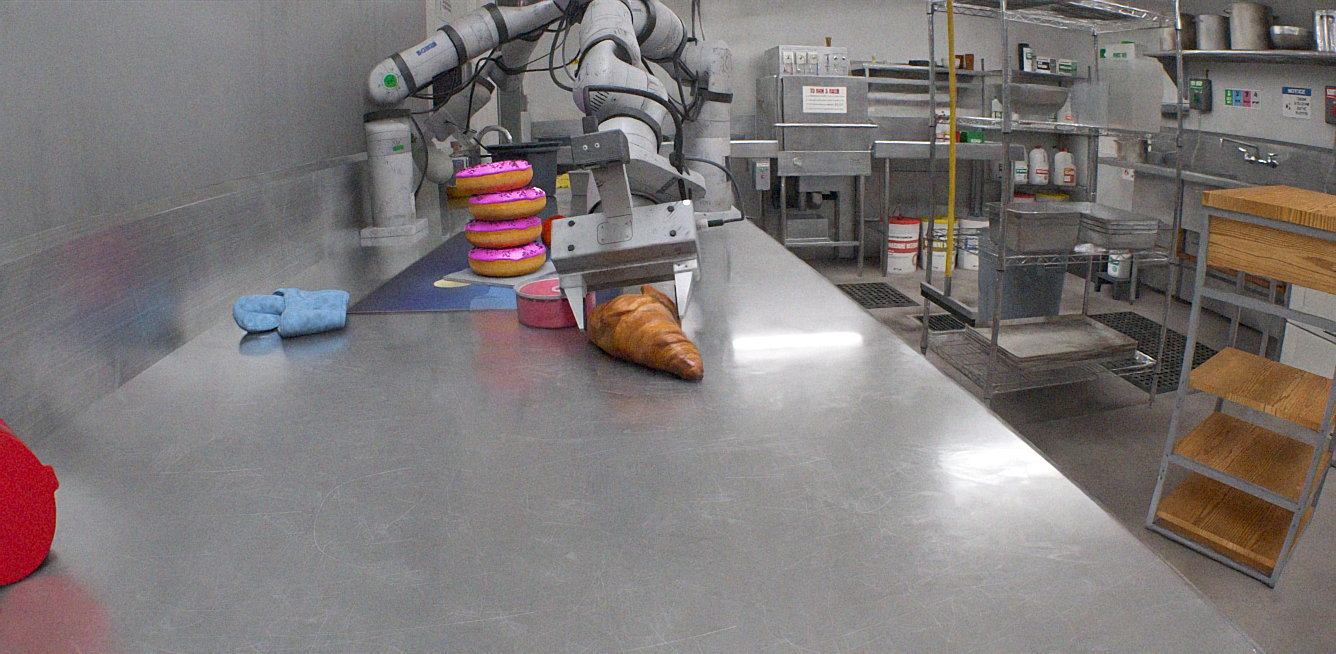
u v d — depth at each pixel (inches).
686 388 22.15
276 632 10.50
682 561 13.31
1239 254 54.89
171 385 22.14
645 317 23.91
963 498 14.78
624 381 22.87
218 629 10.26
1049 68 194.33
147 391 21.44
